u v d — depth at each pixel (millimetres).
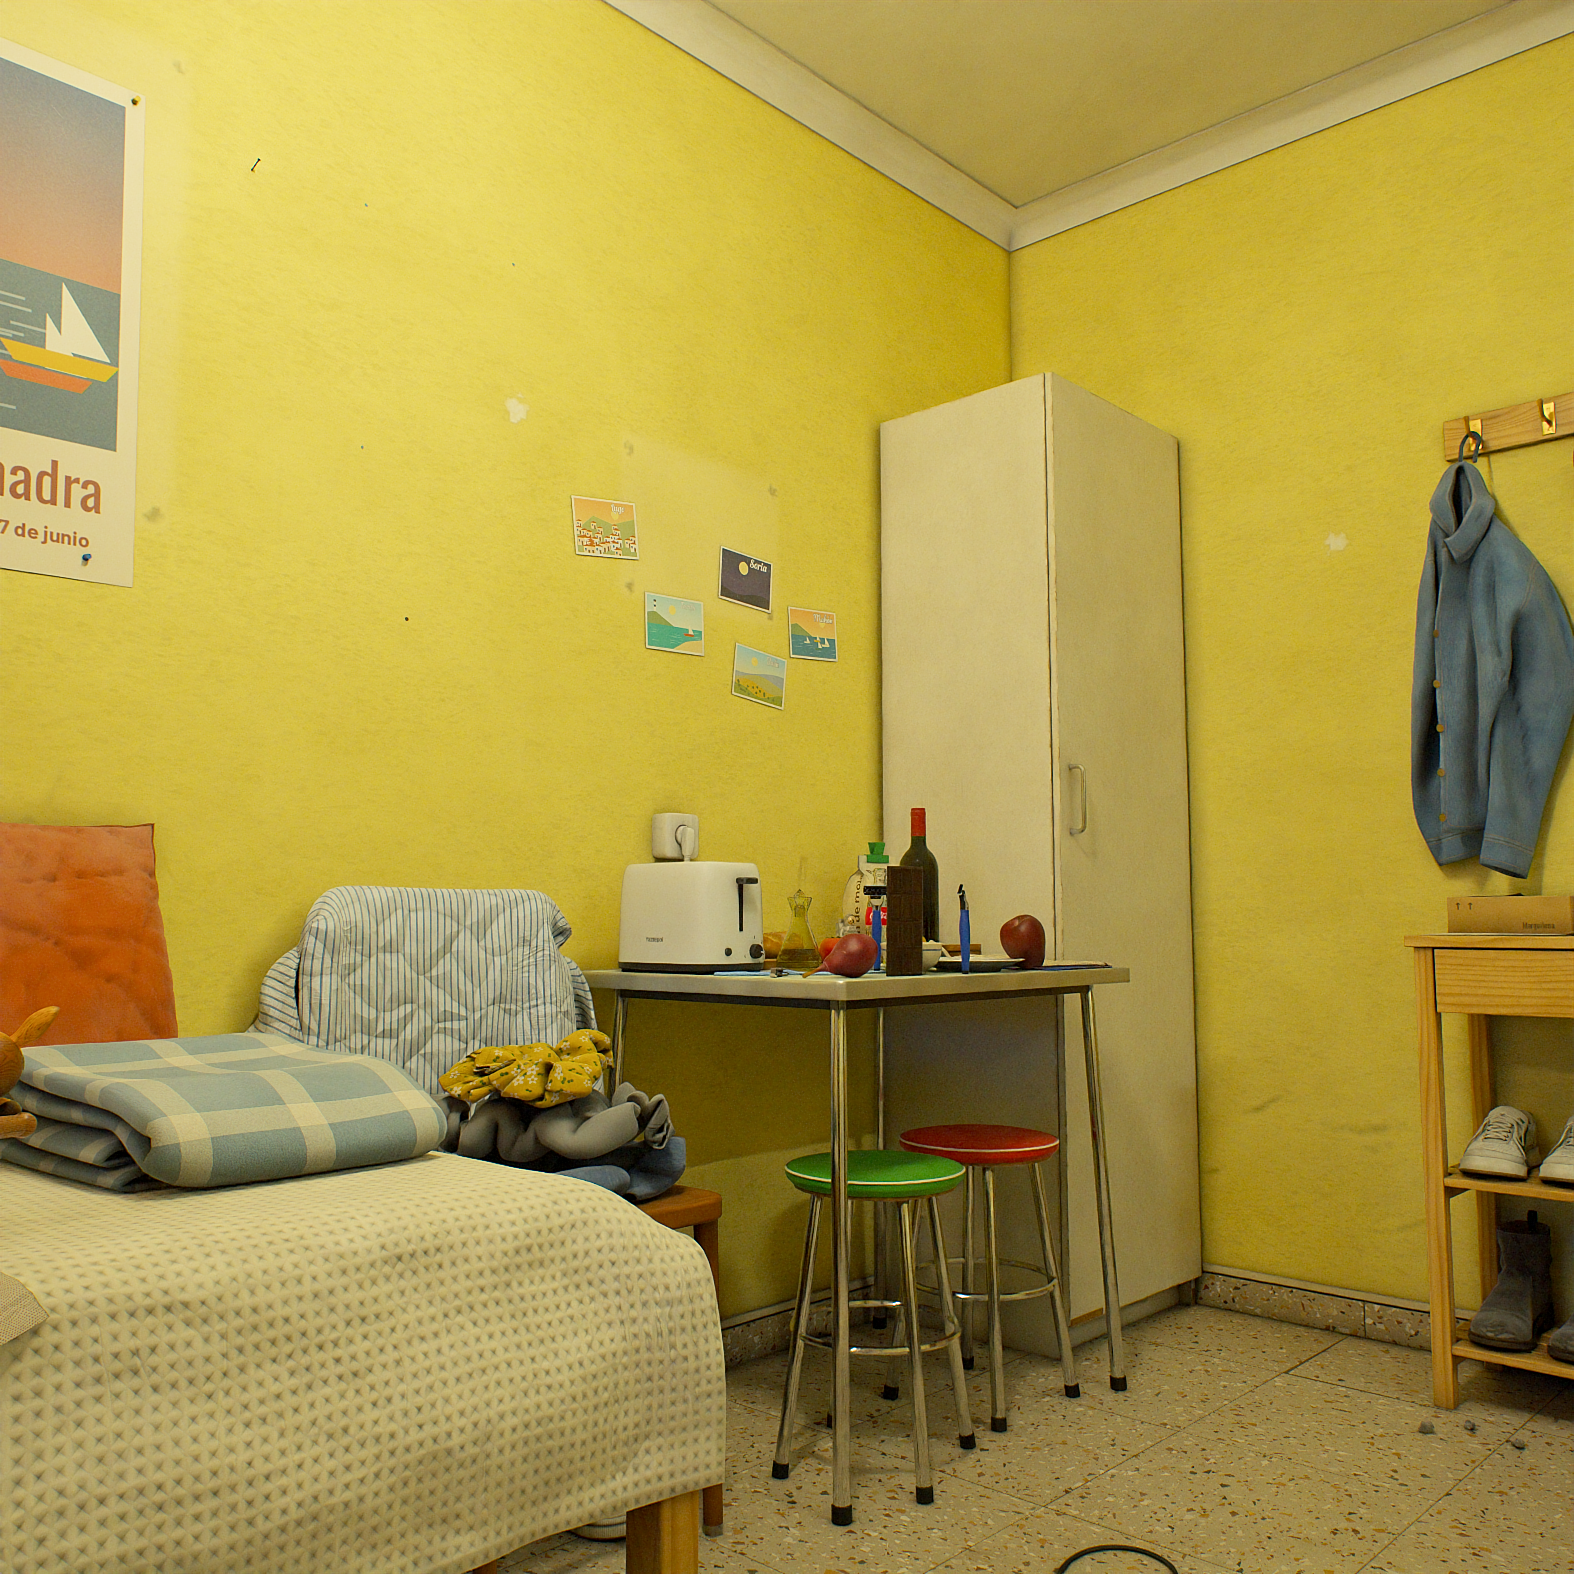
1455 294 2791
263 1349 971
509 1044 2134
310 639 2068
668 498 2623
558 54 2499
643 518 2573
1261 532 3036
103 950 1655
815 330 2972
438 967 2055
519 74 2430
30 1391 865
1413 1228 2716
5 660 1760
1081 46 2825
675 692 2602
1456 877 2709
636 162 2621
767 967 2411
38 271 1819
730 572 2728
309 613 2069
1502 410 2697
